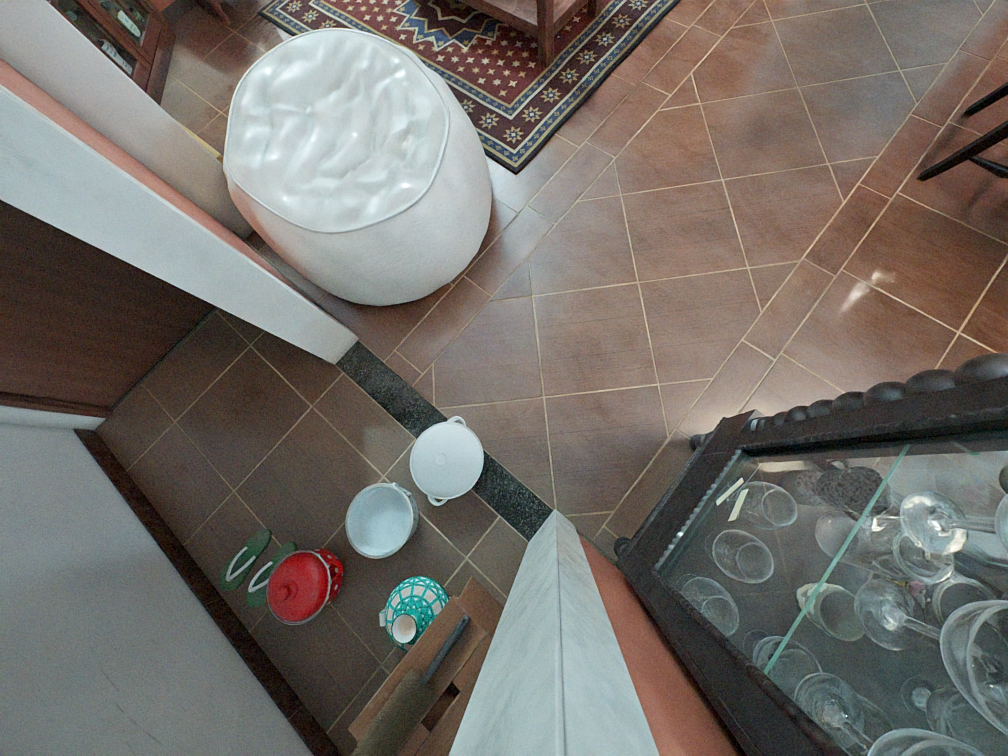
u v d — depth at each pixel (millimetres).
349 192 1057
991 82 1405
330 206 1037
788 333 1235
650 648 472
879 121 1410
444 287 1417
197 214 1079
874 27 1528
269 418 1349
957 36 1474
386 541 1179
